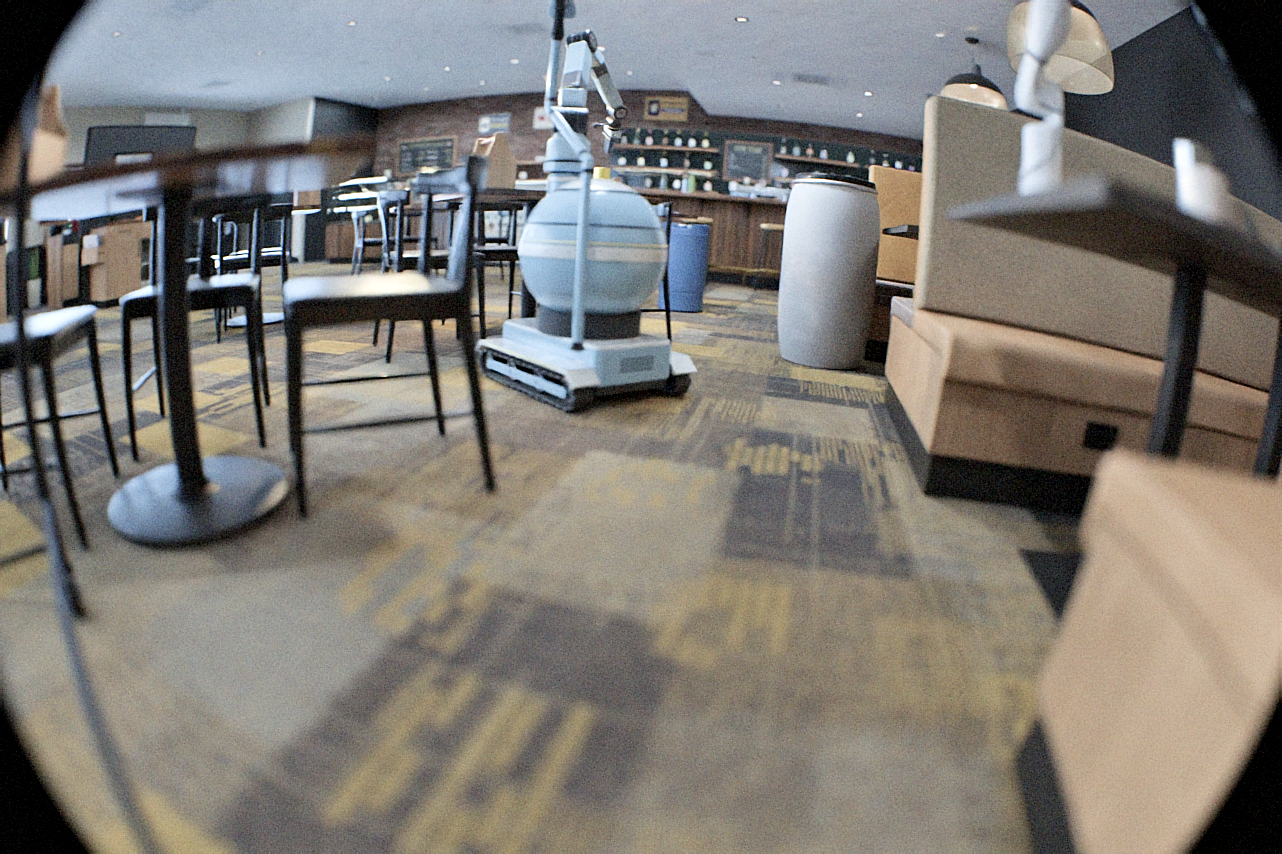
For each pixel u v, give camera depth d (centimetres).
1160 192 149.5
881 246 366.8
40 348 78.3
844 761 70.7
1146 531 45.8
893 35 436.6
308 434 119.8
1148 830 29.1
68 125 526.3
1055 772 52.6
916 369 184.8
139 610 80.2
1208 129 198.3
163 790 48.5
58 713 50.7
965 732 73.7
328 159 87.4
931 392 160.4
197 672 71.2
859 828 59.3
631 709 80.6
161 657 71.4
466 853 54.1
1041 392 140.4
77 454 135.2
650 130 961.0
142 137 486.9
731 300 592.3
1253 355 149.7
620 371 215.9
